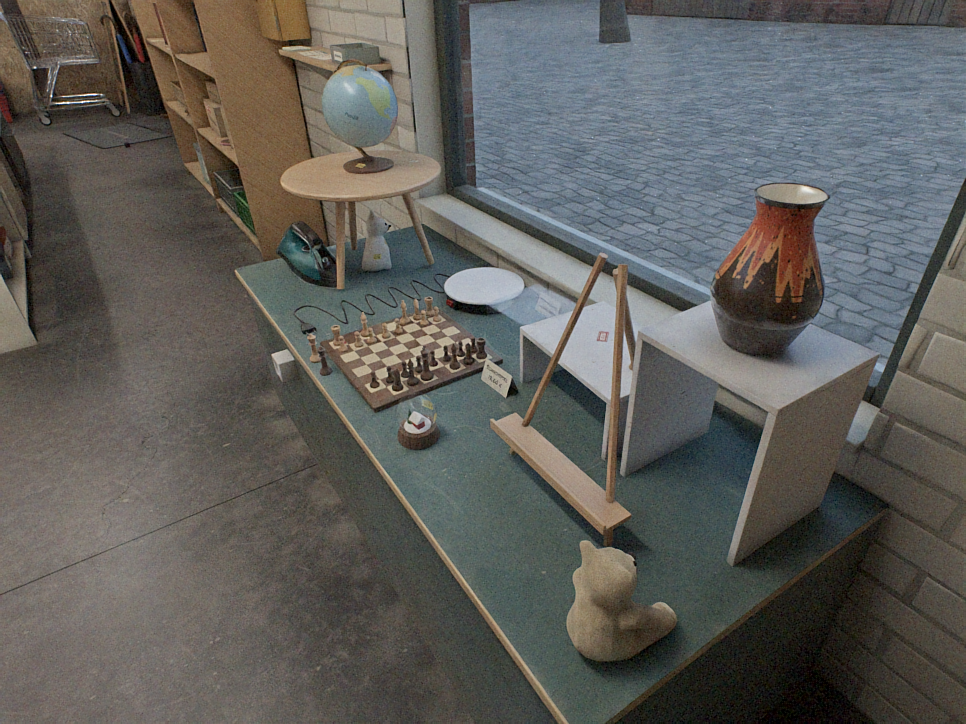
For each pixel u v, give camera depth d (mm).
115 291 2911
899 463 980
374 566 1535
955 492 925
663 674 779
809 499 965
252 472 1837
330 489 1766
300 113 2891
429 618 1258
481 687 1083
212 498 1752
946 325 861
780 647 1042
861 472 1041
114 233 3554
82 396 2196
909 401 935
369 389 1298
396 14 1872
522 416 1225
